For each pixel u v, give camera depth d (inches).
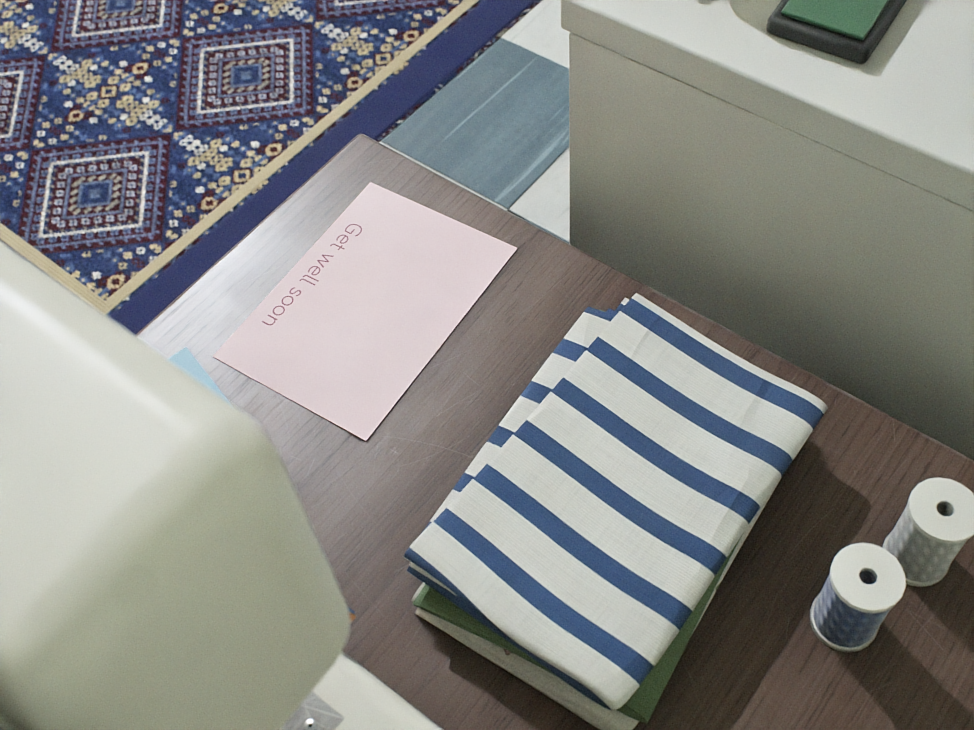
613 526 19.31
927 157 19.46
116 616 8.50
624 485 19.74
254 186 66.47
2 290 10.06
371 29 73.96
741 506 19.31
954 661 19.10
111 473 8.87
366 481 21.82
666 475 19.79
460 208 25.69
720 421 20.34
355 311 24.17
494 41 72.54
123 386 9.35
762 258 24.23
